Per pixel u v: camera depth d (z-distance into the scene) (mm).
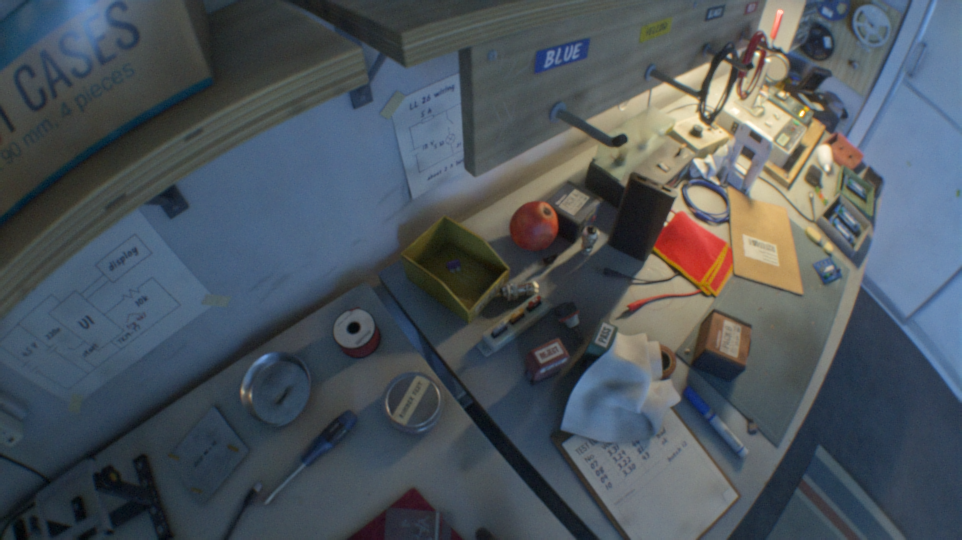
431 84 466
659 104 895
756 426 428
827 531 889
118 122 133
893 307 1383
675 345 515
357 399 485
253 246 445
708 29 365
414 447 449
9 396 260
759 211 660
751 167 660
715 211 667
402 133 487
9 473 284
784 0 816
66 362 319
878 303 1459
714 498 380
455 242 615
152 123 142
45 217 110
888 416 1101
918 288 1215
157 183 136
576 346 523
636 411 442
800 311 529
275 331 562
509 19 202
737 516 364
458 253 617
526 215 571
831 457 1063
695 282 571
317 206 476
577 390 466
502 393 488
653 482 404
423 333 542
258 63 164
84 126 121
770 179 725
